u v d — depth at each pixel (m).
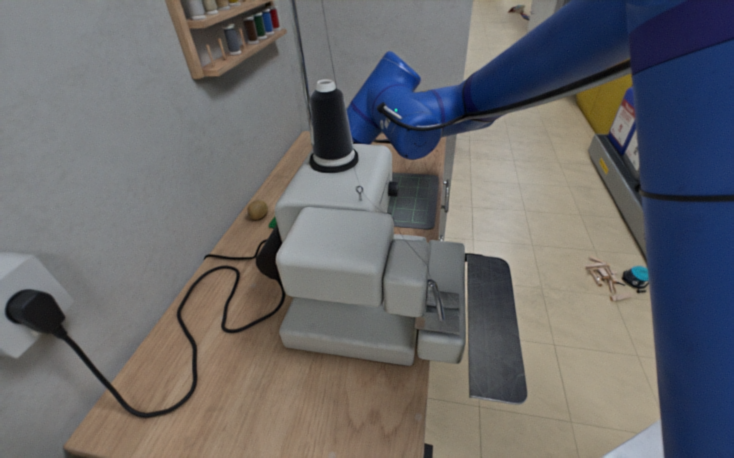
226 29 0.769
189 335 0.630
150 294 0.663
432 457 1.139
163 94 0.650
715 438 0.237
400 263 0.419
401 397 0.537
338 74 1.151
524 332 1.483
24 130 0.439
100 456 0.496
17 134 0.432
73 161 0.501
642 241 1.772
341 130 0.526
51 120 0.468
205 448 0.496
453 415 1.247
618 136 2.245
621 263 1.750
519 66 0.533
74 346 0.462
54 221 0.484
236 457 0.485
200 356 0.605
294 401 0.540
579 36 0.431
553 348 1.422
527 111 3.176
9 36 0.416
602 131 2.624
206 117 0.774
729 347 0.217
